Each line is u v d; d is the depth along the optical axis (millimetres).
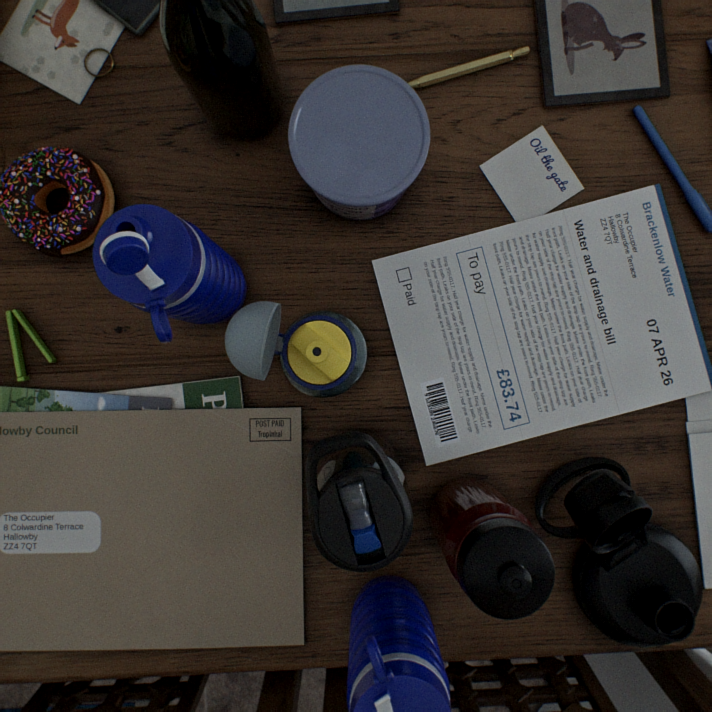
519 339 655
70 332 657
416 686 437
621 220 656
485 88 666
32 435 642
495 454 653
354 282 659
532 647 646
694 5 669
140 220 448
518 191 661
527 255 658
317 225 661
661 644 609
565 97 659
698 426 652
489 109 665
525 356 655
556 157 662
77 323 657
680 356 651
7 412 643
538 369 654
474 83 666
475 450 651
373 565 418
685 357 650
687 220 661
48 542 639
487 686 1380
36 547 638
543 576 454
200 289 485
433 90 666
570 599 648
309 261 659
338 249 660
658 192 655
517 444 653
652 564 612
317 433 653
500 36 667
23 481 641
